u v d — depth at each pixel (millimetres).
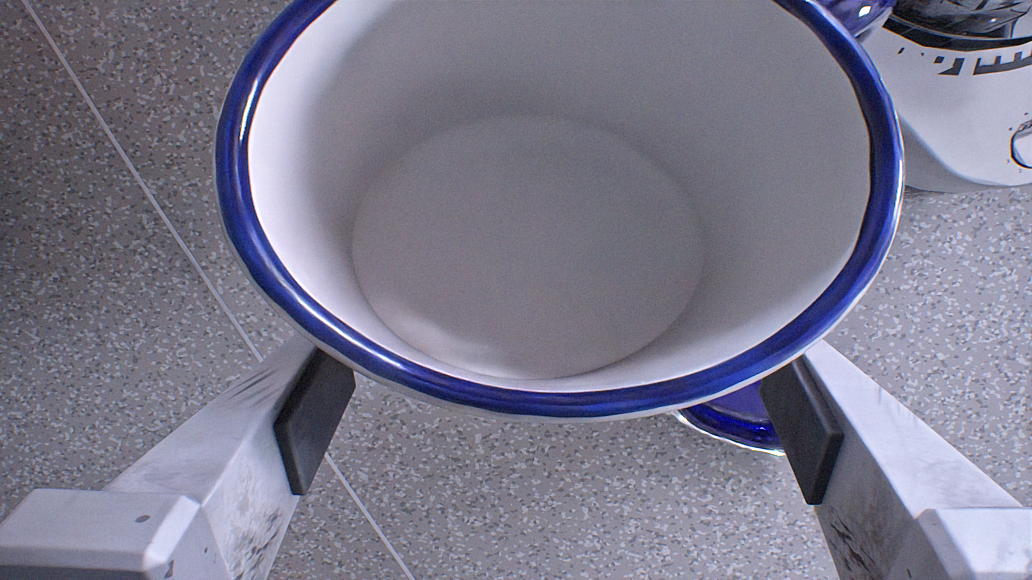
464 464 444
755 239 142
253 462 98
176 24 412
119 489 87
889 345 421
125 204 429
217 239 430
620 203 185
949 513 76
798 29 105
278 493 108
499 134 185
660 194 185
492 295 181
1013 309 415
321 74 114
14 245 436
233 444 96
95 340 443
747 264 143
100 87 420
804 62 109
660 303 182
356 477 448
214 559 84
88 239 433
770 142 130
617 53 139
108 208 430
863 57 101
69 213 431
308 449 114
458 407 94
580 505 444
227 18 411
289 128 113
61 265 436
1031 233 408
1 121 425
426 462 445
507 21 129
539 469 442
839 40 101
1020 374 420
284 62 101
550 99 169
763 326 106
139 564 72
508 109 175
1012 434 426
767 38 111
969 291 415
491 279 182
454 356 177
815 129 115
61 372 447
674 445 436
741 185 148
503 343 180
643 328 180
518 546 450
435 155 183
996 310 416
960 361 421
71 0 413
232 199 95
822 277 103
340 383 130
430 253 182
